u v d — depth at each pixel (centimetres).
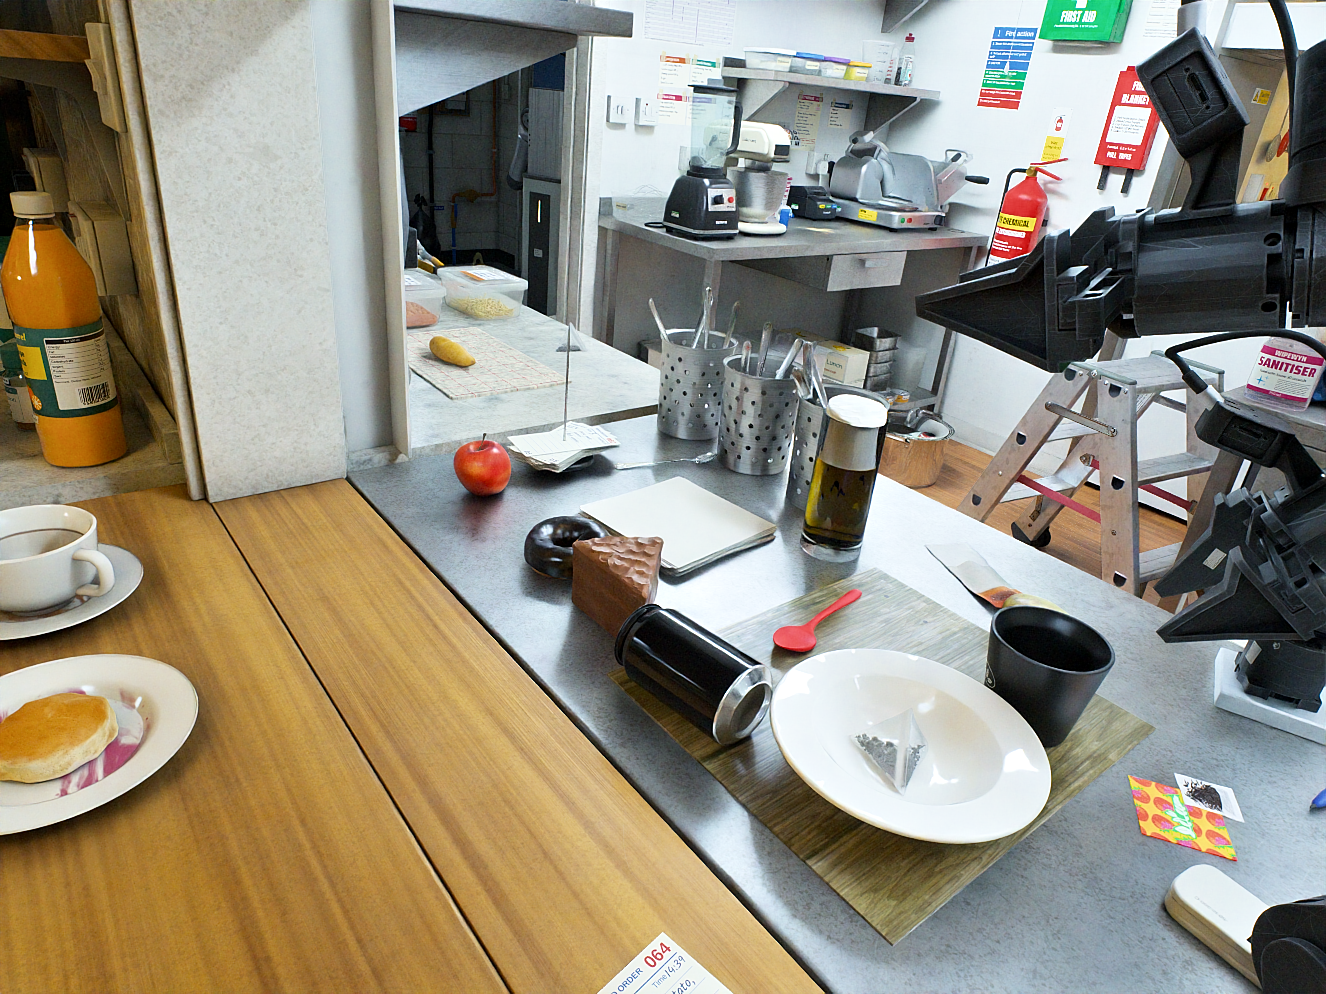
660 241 282.0
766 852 54.7
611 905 50.1
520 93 585.7
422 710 63.8
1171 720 70.8
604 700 66.6
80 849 50.3
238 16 74.4
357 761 58.6
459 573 81.4
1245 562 51.2
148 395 104.1
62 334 87.6
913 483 331.9
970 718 62.8
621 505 94.7
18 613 68.4
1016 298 40.7
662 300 341.5
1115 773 64.3
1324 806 63.1
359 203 93.2
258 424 89.2
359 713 62.9
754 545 91.8
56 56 79.2
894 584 86.4
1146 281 38.8
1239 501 61.0
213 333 83.1
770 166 288.5
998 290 41.1
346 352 98.8
